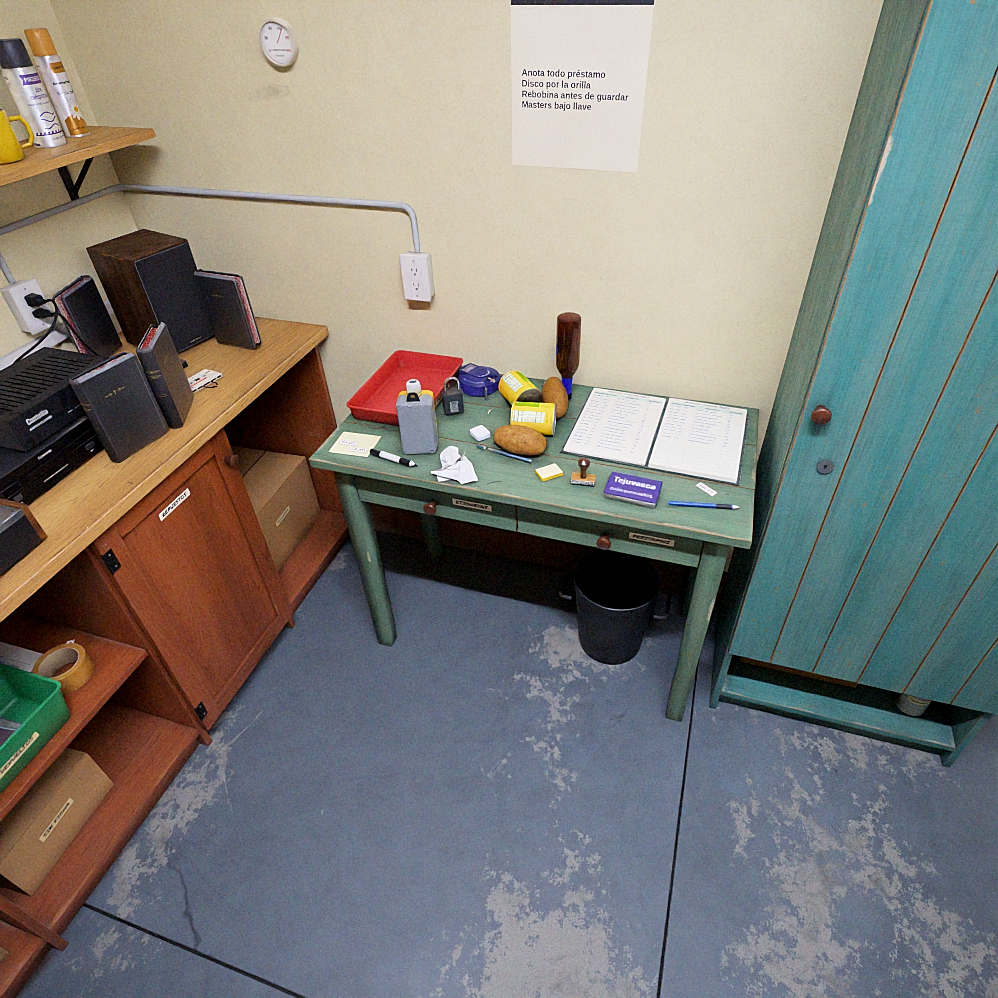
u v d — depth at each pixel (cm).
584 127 137.7
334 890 150.0
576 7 125.2
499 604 213.8
